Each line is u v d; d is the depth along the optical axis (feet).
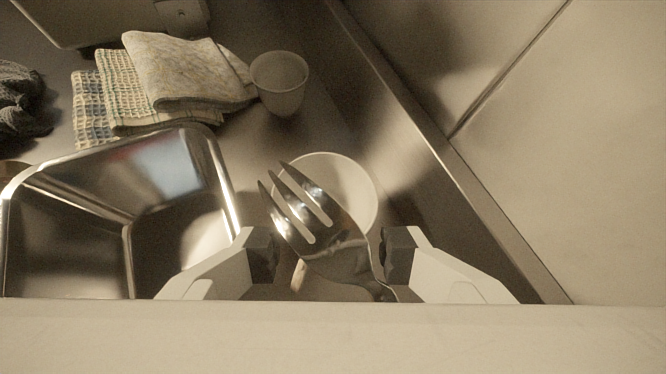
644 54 0.281
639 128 0.304
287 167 0.358
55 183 0.602
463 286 0.204
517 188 0.478
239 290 0.279
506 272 0.495
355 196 0.720
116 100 0.837
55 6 0.936
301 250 0.290
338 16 0.792
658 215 0.313
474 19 0.447
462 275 0.217
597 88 0.327
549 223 0.443
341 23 0.779
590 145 0.353
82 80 0.898
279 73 0.976
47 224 0.583
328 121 1.025
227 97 0.970
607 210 0.360
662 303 0.338
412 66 0.634
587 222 0.388
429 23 0.541
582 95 0.343
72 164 0.588
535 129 0.413
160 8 1.055
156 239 0.779
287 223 0.305
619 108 0.314
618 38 0.295
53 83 1.052
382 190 0.895
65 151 0.910
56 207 0.615
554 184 0.414
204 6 1.128
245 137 0.972
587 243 0.398
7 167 0.721
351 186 0.721
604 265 0.386
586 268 0.412
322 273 0.286
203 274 0.230
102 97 0.899
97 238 0.690
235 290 0.273
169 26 1.124
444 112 0.586
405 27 0.611
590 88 0.333
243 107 1.031
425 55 0.582
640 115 0.299
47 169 0.573
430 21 0.537
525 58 0.392
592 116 0.341
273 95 0.847
